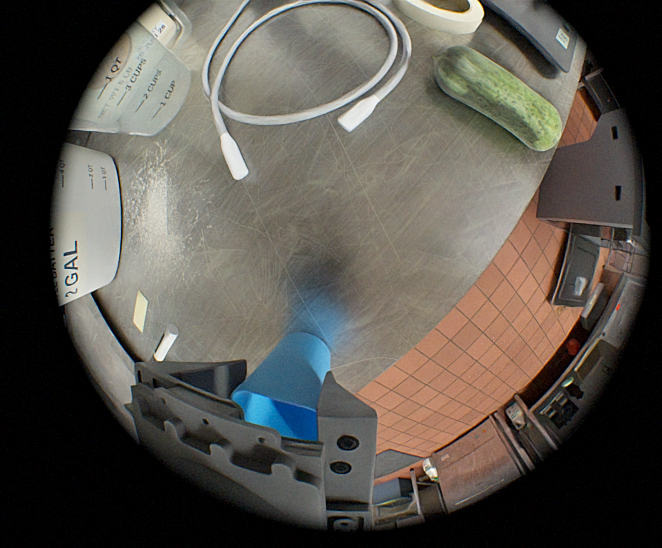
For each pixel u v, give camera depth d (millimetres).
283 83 180
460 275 192
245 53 176
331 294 195
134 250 198
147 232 195
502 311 1118
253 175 188
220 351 205
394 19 163
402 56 170
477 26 155
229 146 173
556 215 872
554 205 895
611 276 1083
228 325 201
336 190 188
